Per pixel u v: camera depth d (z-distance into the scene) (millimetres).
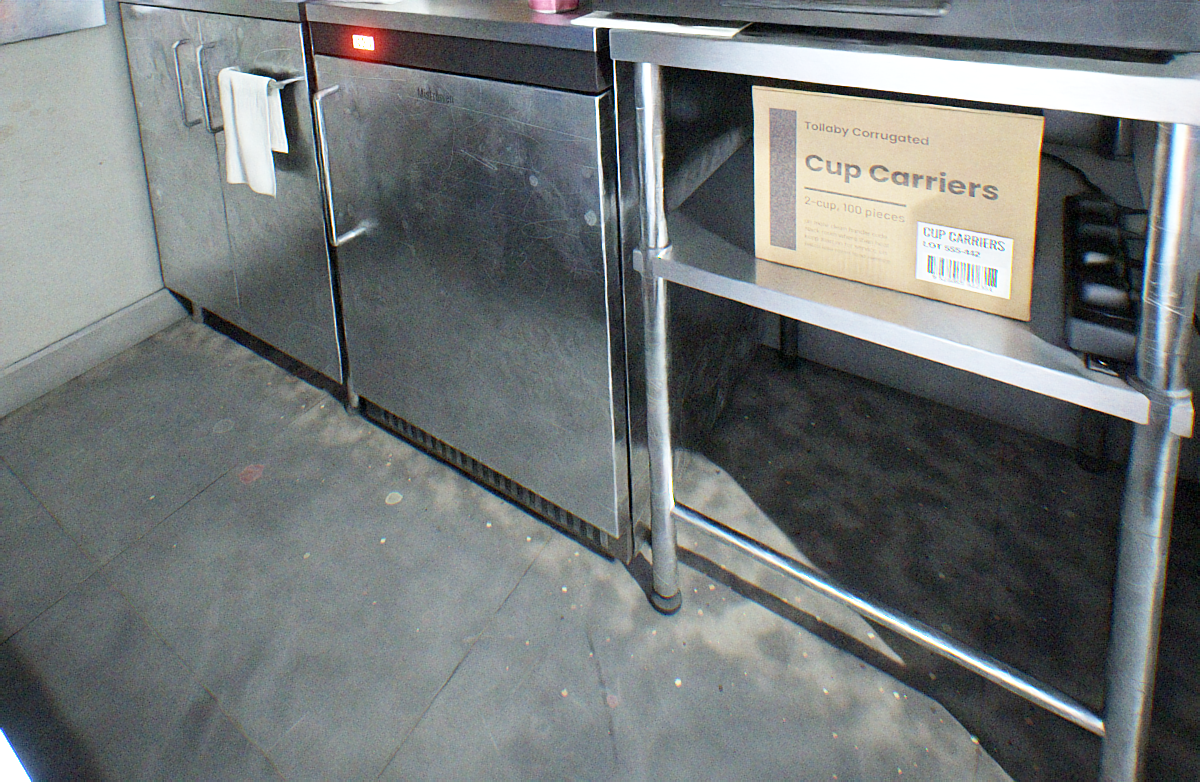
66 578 1180
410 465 1364
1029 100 665
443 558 1173
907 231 831
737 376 1476
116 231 1751
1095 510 1185
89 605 1132
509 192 1077
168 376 1661
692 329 1264
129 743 944
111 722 969
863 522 1189
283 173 1424
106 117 1718
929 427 1376
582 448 1080
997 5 694
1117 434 1266
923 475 1271
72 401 1599
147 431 1494
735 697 952
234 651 1050
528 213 1061
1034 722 905
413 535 1218
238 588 1145
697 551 1158
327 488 1324
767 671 980
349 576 1153
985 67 681
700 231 1018
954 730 902
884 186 836
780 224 914
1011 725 903
